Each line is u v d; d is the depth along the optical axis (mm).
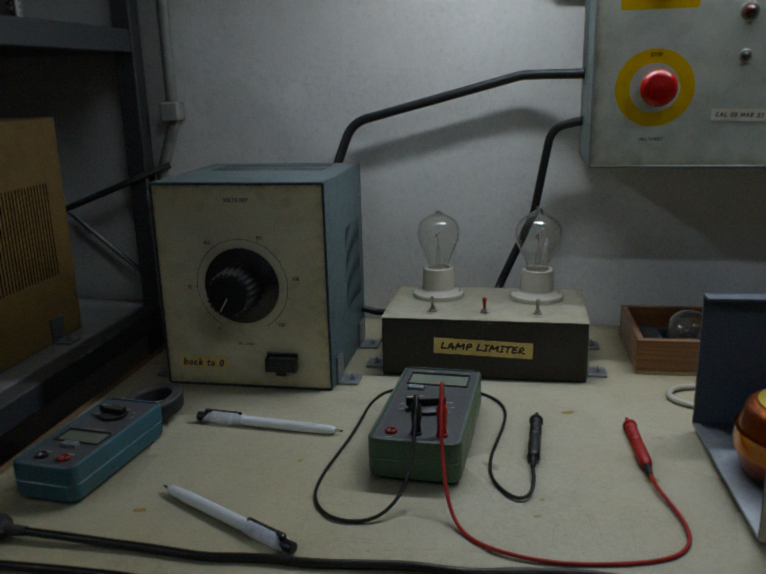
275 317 899
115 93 1172
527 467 723
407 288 1064
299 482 706
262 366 920
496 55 1059
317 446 775
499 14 1044
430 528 629
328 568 581
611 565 573
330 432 795
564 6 1026
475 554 593
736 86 860
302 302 888
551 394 886
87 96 1182
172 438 800
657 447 755
